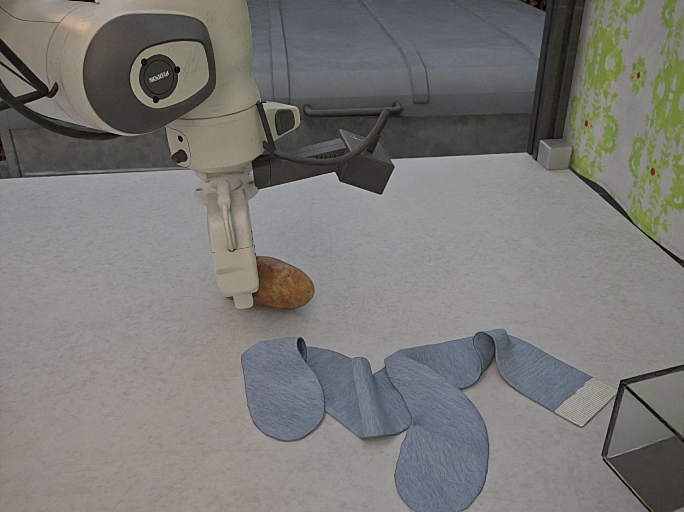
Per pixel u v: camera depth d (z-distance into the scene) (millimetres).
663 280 748
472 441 520
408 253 802
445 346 629
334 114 1307
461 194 953
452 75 1379
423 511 472
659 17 809
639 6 853
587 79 979
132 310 695
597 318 683
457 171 1028
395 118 1403
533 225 867
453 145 1445
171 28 492
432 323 675
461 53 1454
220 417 557
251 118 587
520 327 669
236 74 565
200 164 587
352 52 1449
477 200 935
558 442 532
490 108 1384
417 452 509
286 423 545
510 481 498
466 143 1446
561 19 963
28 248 812
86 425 549
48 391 585
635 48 868
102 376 603
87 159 1377
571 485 495
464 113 1384
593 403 569
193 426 548
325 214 895
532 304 706
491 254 800
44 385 592
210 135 573
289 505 479
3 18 517
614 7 896
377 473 504
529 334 659
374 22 1748
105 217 887
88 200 934
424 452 508
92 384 593
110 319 681
